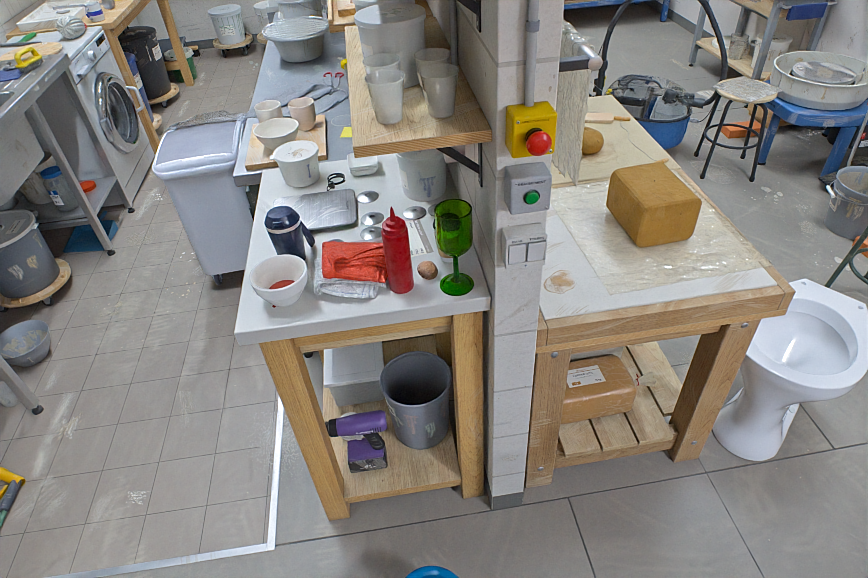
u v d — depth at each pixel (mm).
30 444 2081
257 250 1388
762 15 3532
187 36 5344
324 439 1523
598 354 1905
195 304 2622
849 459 1841
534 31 817
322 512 1820
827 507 1726
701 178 3167
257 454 1997
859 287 2444
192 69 4771
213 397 2202
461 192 1463
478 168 1124
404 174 1470
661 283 1388
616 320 1320
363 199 1523
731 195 3031
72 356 2415
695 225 1480
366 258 1247
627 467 1874
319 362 2307
